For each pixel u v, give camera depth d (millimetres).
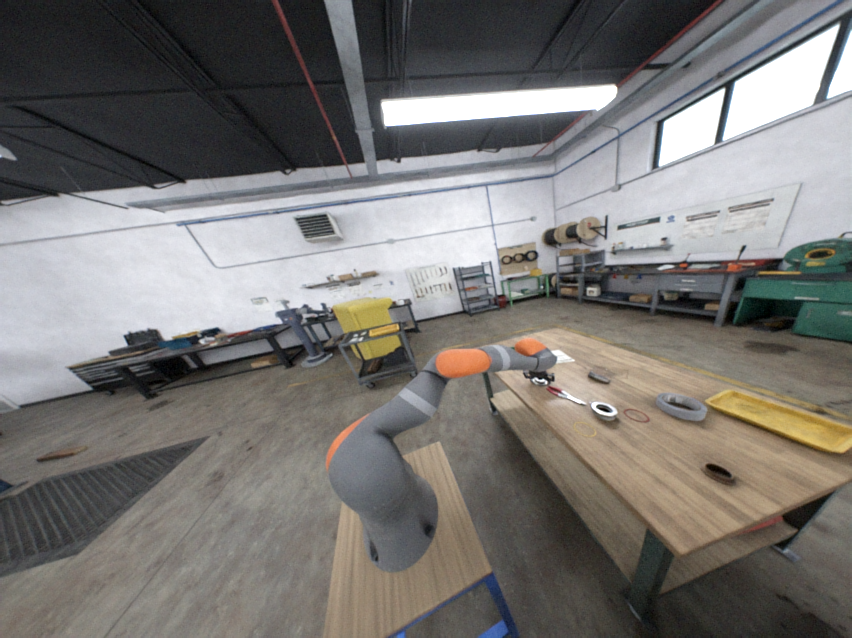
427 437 1538
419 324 4698
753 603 663
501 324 3715
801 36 1727
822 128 1756
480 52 2012
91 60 1542
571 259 4629
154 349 3692
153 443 2062
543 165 4157
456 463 1300
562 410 787
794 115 1845
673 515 450
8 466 2113
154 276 3579
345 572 507
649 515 457
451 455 1360
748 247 2317
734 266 2127
